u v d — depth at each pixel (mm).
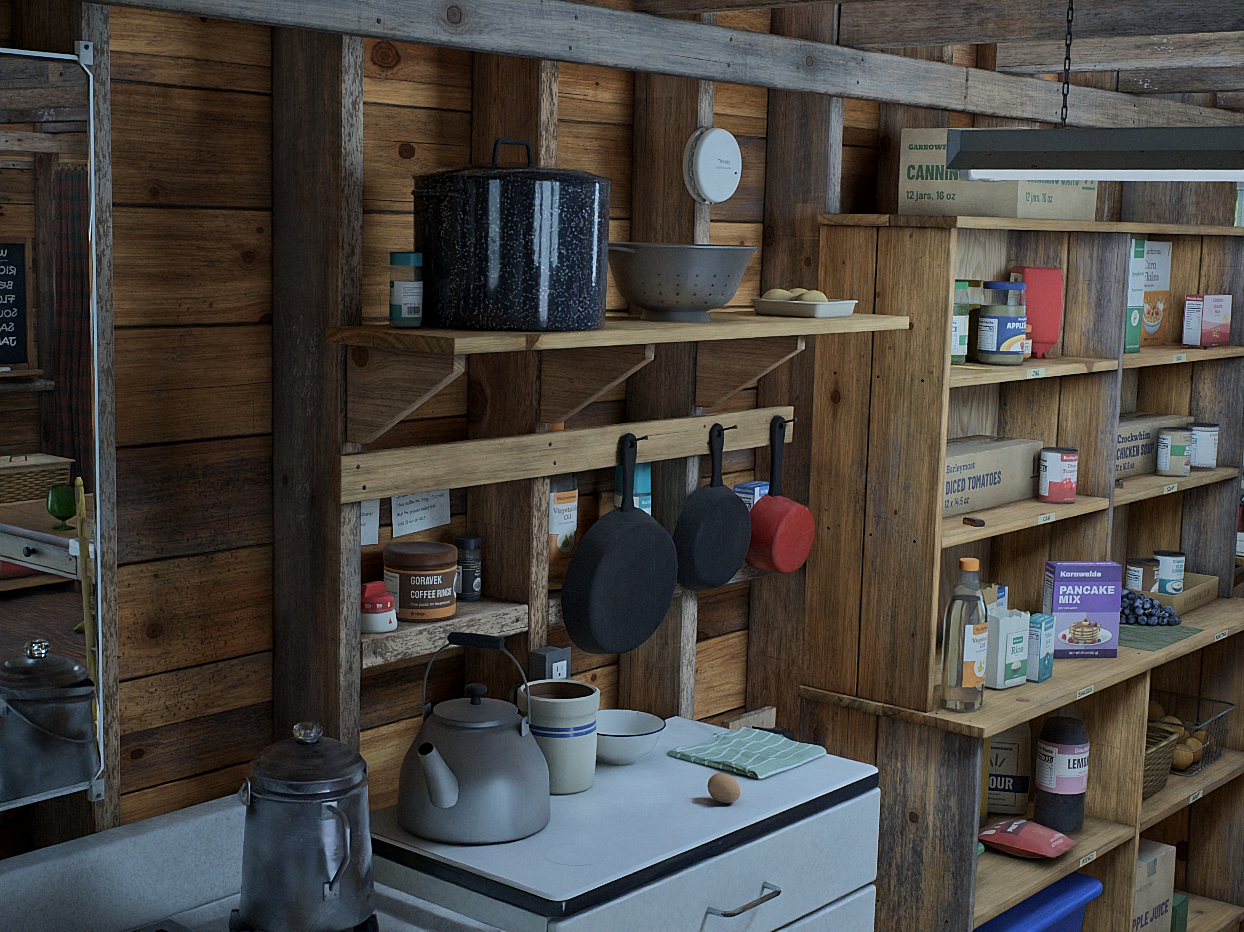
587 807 2683
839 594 3428
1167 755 4100
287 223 2549
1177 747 4279
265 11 2283
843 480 3398
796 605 3530
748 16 3387
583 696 2810
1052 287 3735
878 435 3339
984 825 3843
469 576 2865
